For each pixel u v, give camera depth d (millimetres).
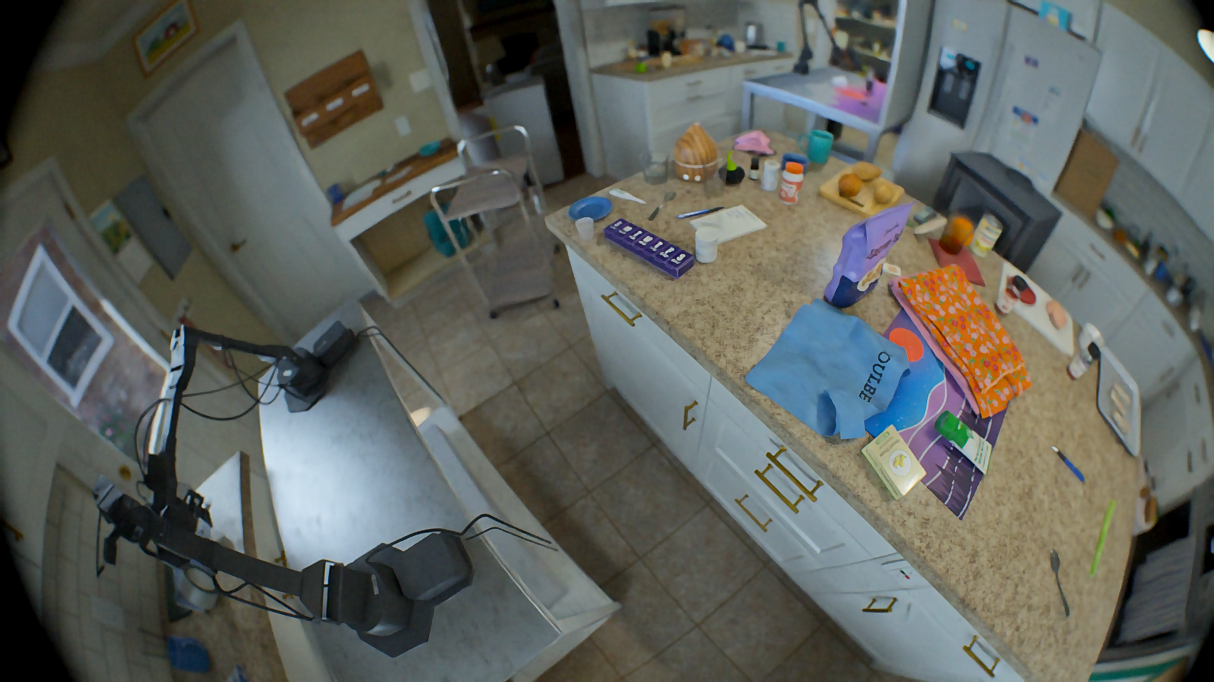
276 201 1509
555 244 2290
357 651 380
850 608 724
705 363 642
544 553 1099
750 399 573
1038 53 613
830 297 660
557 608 976
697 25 2404
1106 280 825
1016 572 283
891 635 586
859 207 840
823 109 1516
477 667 390
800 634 925
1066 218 964
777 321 657
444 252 2158
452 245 2152
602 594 1013
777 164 885
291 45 990
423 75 1612
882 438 460
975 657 276
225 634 275
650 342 899
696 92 2166
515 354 1838
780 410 548
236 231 1388
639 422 1541
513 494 1257
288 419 709
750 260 767
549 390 1685
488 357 1844
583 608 973
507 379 1746
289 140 1299
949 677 394
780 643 919
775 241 800
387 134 1704
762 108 2632
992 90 956
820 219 843
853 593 654
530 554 1035
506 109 2346
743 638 956
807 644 895
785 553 927
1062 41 457
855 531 536
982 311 571
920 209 857
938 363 547
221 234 1313
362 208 1599
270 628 341
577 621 543
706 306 698
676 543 1212
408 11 1298
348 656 370
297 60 1069
